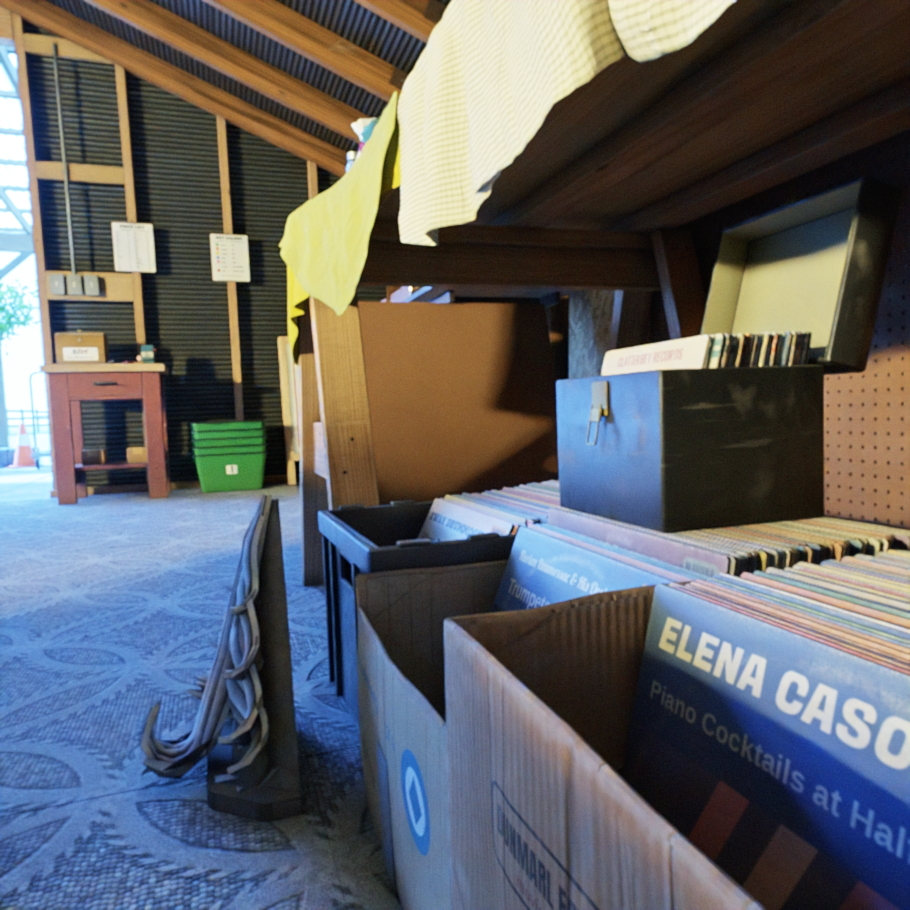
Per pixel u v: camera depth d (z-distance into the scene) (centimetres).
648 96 105.2
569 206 146.7
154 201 448.7
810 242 81.5
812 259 80.7
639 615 50.3
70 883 70.0
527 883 33.4
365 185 116.0
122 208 443.8
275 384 477.1
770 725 38.7
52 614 167.2
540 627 47.6
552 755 30.1
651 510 67.2
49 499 421.8
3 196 682.4
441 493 205.3
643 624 50.5
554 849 30.5
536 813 32.0
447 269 158.9
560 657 48.3
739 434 67.6
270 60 393.4
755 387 67.9
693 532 65.9
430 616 83.1
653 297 188.2
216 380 465.6
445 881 49.4
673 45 47.3
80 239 437.3
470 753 41.0
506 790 35.2
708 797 41.9
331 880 68.3
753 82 93.7
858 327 71.4
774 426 68.8
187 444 462.1
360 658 78.2
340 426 134.3
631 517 70.5
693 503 66.4
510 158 65.7
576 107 107.9
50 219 432.4
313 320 139.1
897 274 122.7
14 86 499.7
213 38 387.9
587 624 48.8
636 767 48.4
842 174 132.0
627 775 49.1
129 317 447.7
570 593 68.8
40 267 423.5
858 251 70.9
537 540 78.8
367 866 70.1
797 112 114.0
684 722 44.9
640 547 66.5
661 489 65.5
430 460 206.7
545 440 219.1
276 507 88.8
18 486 522.8
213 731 84.8
